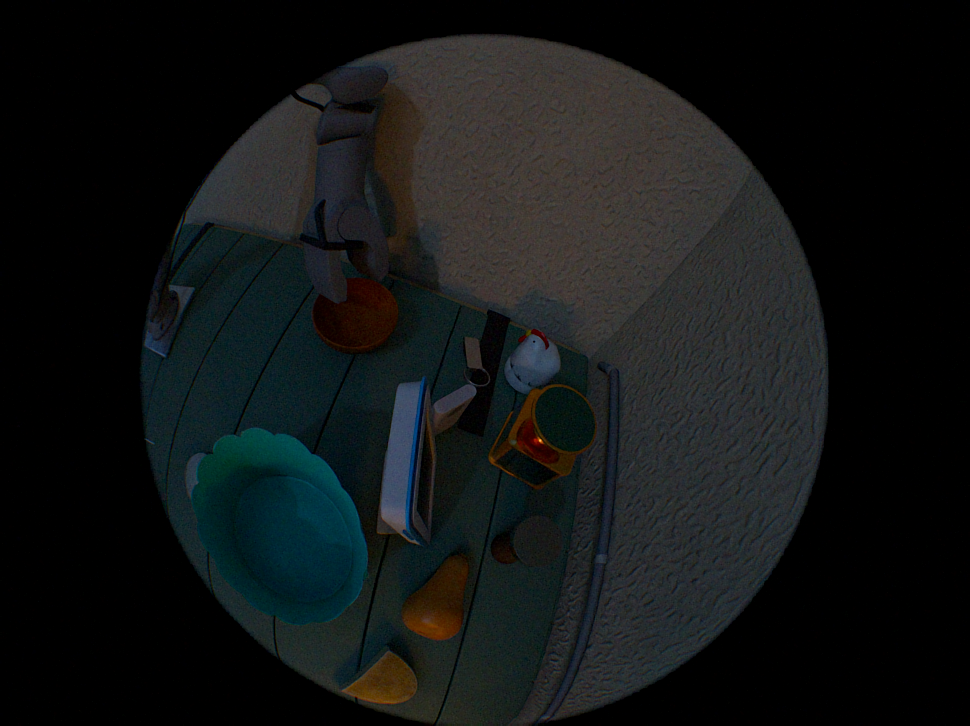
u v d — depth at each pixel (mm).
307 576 317
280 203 499
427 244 554
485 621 366
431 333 544
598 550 402
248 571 264
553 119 336
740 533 215
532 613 388
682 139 288
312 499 370
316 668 236
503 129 365
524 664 340
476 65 271
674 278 477
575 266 532
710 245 391
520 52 235
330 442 415
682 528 303
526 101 319
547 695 304
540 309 625
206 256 451
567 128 343
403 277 624
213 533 231
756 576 152
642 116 285
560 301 599
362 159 334
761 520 194
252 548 302
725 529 240
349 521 336
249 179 436
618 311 585
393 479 248
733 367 311
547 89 294
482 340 566
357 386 463
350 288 486
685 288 442
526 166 409
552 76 271
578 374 607
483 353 555
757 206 264
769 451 220
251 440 284
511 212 478
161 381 322
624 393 531
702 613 197
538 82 286
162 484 250
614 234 465
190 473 295
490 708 276
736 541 215
